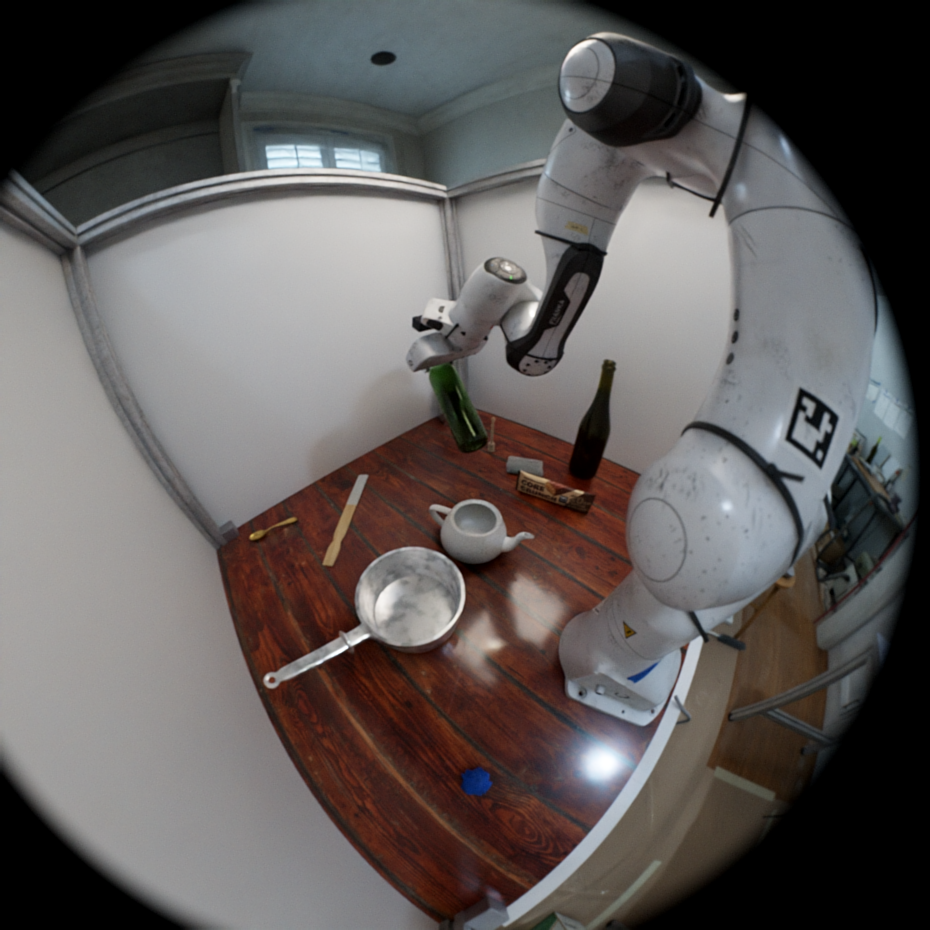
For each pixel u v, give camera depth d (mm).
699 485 83
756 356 57
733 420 74
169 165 303
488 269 315
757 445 60
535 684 292
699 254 222
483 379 896
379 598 441
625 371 508
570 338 581
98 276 184
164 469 416
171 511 415
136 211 156
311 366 596
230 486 576
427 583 456
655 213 238
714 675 524
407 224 548
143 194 316
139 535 262
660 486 107
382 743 253
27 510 73
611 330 483
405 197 495
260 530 603
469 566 477
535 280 558
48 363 117
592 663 239
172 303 322
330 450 741
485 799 174
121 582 177
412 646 306
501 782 190
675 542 90
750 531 58
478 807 167
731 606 109
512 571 454
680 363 384
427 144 840
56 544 100
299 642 385
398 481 703
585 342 555
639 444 562
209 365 434
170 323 338
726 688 442
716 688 474
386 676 335
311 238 434
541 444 758
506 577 446
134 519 265
